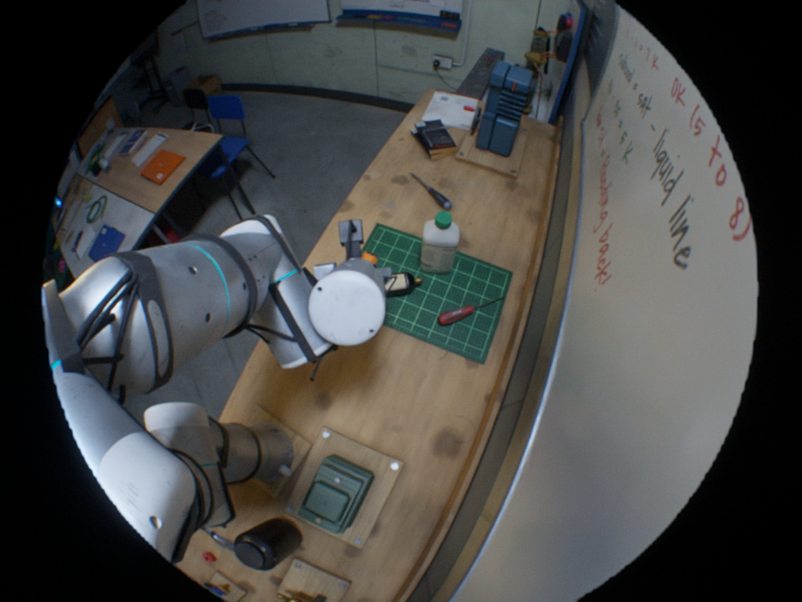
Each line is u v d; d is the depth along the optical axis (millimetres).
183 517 109
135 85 2963
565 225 747
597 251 438
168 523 82
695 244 186
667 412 163
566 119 1149
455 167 1147
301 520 641
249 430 596
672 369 179
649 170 302
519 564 236
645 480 147
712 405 111
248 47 2427
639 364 232
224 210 2226
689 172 202
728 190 127
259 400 795
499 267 961
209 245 273
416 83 2362
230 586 493
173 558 83
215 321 244
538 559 212
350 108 2739
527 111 1443
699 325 159
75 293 125
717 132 122
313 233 2111
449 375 828
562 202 857
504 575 244
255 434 600
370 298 402
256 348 858
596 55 699
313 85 2731
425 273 953
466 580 317
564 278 620
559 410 370
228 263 278
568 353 422
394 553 623
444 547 554
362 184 1110
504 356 840
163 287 183
